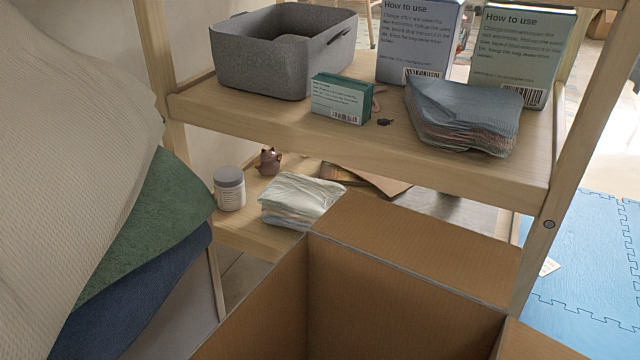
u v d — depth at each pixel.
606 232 1.317
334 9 1.090
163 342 0.639
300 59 0.838
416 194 1.187
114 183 0.442
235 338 0.576
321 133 0.757
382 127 0.809
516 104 0.750
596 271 1.176
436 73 0.931
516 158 0.722
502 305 0.561
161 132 0.556
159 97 0.884
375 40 3.081
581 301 1.085
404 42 0.924
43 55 0.524
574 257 1.220
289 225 1.023
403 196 1.178
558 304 1.075
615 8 0.486
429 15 0.876
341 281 0.701
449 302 0.598
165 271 0.535
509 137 0.660
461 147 0.725
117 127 0.473
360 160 0.748
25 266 0.362
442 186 0.701
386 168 0.732
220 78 0.942
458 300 0.587
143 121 0.495
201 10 1.046
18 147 0.413
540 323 1.025
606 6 0.489
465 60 2.731
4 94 0.467
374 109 0.863
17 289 0.353
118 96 0.494
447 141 0.713
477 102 0.740
